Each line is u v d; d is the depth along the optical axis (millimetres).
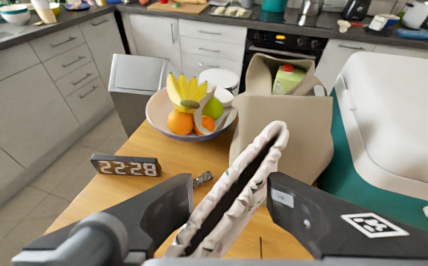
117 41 1862
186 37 1719
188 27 1654
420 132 266
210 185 481
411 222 337
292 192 100
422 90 344
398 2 1561
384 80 367
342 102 438
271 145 178
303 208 92
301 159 346
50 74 1366
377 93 336
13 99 1202
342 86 460
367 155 303
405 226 66
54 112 1458
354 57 449
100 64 1742
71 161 1616
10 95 1183
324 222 74
